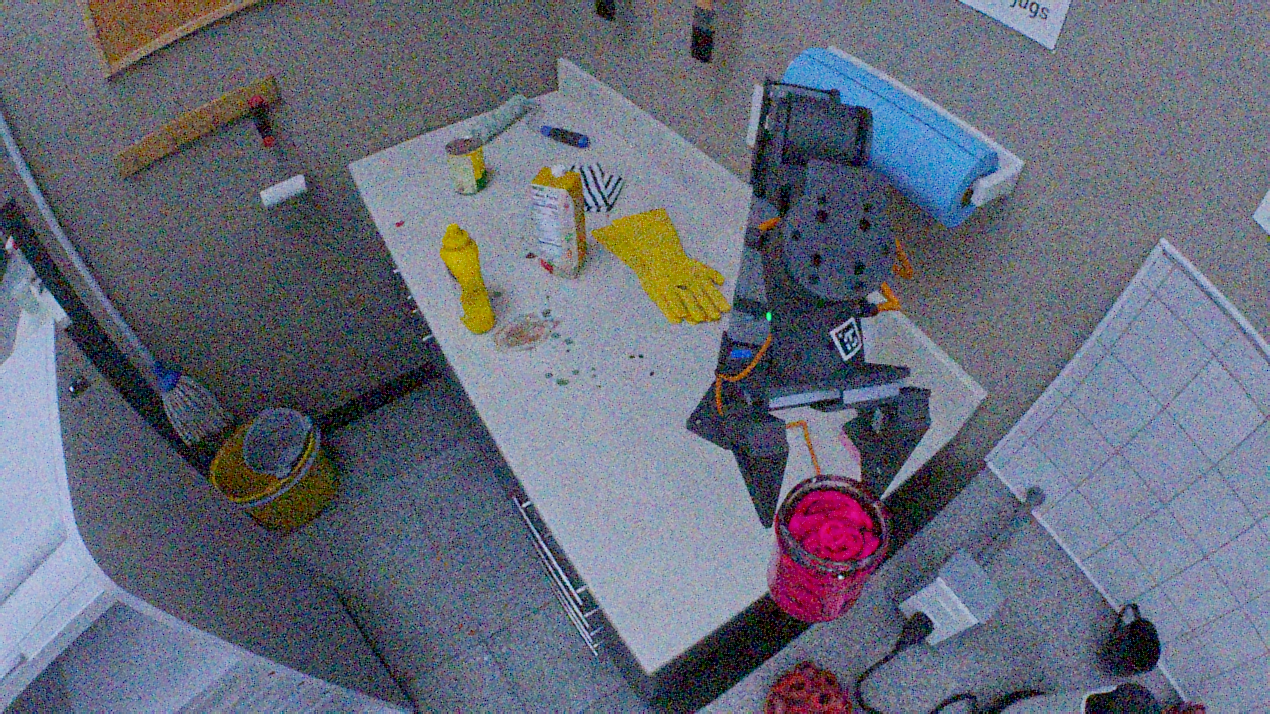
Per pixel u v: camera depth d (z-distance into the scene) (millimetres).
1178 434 505
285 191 1127
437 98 1279
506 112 1289
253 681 748
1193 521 510
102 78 716
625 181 1191
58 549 404
